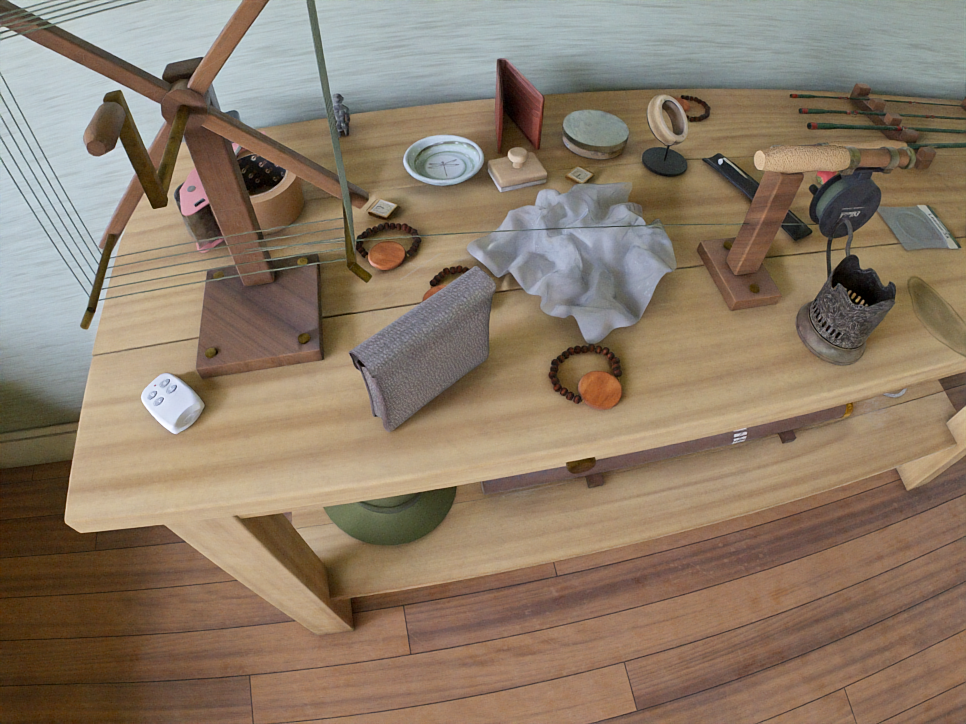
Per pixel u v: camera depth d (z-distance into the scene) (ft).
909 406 3.990
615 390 1.697
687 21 2.533
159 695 3.518
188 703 3.504
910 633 3.682
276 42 2.298
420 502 3.520
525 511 3.587
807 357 1.786
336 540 3.470
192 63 1.260
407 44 2.437
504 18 2.411
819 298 1.748
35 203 2.608
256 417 1.660
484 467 1.594
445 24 2.390
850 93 2.871
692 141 2.471
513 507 3.603
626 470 3.744
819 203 1.765
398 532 3.452
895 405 4.000
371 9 2.269
